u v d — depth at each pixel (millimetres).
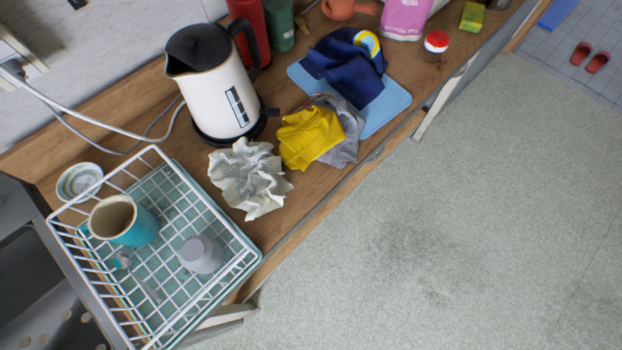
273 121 691
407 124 1474
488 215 1490
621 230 1468
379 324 1275
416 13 733
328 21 837
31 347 711
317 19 840
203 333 798
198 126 634
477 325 1279
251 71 662
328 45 790
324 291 1327
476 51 819
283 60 772
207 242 492
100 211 499
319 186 624
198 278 540
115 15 558
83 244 551
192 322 509
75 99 605
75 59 557
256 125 659
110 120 646
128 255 535
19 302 711
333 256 1392
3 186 599
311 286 1335
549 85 1856
